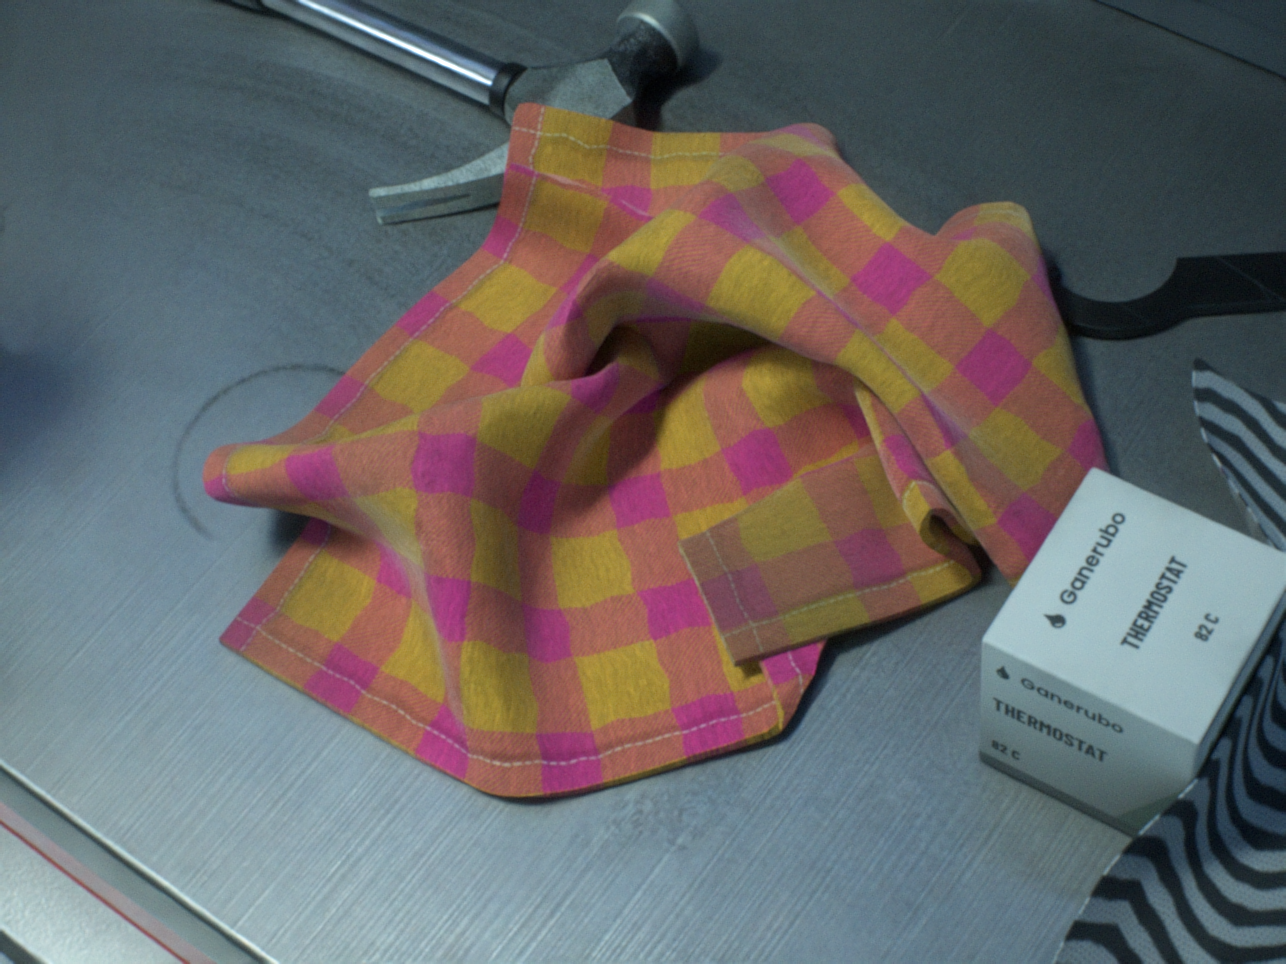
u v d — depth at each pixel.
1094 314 0.740
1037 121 0.805
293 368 0.770
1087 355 0.738
